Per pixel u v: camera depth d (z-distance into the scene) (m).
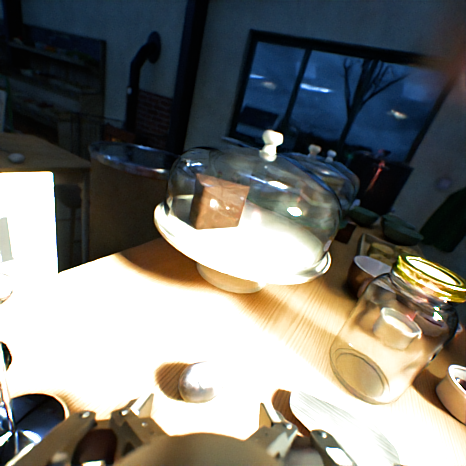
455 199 2.153
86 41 3.678
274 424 0.148
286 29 2.459
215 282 0.435
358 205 1.293
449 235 2.243
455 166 2.140
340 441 0.247
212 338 0.331
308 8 2.331
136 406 0.149
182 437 0.069
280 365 0.321
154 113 3.454
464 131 2.056
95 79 3.797
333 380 0.323
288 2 2.392
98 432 0.126
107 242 1.250
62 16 3.796
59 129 3.499
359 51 2.309
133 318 0.325
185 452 0.061
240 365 0.305
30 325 0.278
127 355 0.277
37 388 0.226
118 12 3.312
